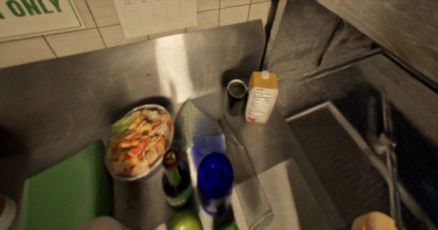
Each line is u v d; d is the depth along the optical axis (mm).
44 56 433
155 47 514
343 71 897
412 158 606
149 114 492
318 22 659
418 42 246
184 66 552
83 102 486
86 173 431
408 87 805
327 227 394
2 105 406
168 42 527
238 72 677
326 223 399
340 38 793
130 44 497
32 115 450
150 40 514
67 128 507
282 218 401
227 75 662
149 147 422
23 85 414
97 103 506
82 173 434
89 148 460
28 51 413
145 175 417
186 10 505
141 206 405
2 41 383
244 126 557
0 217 352
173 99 602
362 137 651
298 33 652
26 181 417
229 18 582
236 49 598
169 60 516
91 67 459
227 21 586
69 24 411
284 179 456
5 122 433
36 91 418
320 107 755
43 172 433
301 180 457
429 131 682
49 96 437
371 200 529
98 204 386
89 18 422
